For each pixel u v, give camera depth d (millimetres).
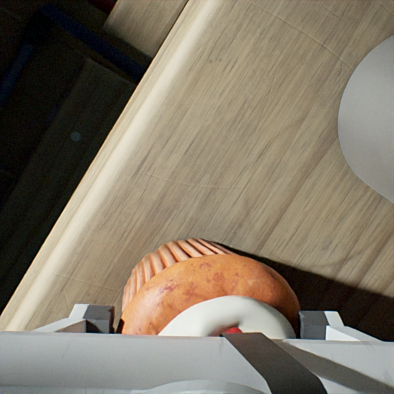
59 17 935
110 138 307
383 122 270
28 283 314
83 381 197
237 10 283
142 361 209
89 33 900
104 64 1017
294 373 178
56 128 589
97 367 205
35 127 1024
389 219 333
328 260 333
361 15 296
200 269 265
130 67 845
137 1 569
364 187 324
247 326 259
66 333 228
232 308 255
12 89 998
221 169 304
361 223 330
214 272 265
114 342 221
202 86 290
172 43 293
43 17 955
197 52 285
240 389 168
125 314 268
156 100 288
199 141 298
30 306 306
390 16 299
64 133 592
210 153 301
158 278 266
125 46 1016
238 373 204
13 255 617
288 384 169
